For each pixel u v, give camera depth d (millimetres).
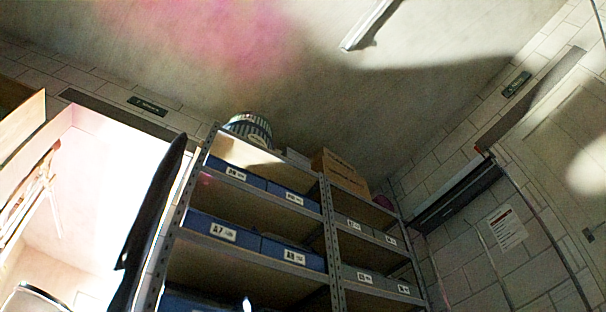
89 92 1379
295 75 1860
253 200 1220
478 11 1433
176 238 862
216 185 1137
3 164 760
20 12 932
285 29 1592
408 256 1613
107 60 1524
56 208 2452
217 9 1428
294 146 2344
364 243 1525
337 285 1094
